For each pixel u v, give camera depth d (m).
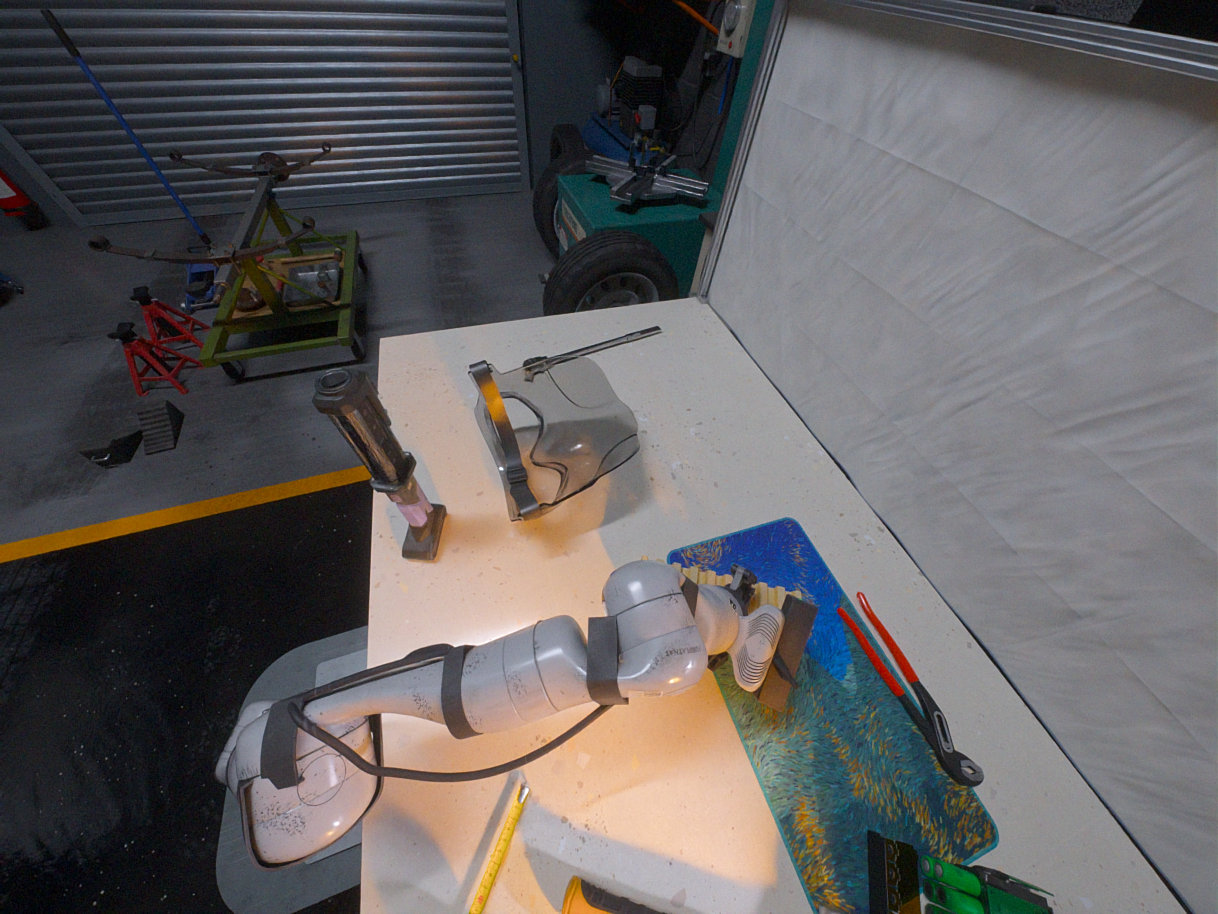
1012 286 0.486
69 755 1.003
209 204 2.786
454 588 0.618
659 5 2.441
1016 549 0.538
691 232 1.835
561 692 0.300
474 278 2.497
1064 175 0.423
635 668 0.292
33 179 2.439
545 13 2.643
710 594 0.407
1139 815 0.466
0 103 2.156
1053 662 0.525
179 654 1.159
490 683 0.303
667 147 2.724
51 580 1.260
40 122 2.249
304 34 2.338
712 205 1.880
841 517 0.737
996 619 0.582
